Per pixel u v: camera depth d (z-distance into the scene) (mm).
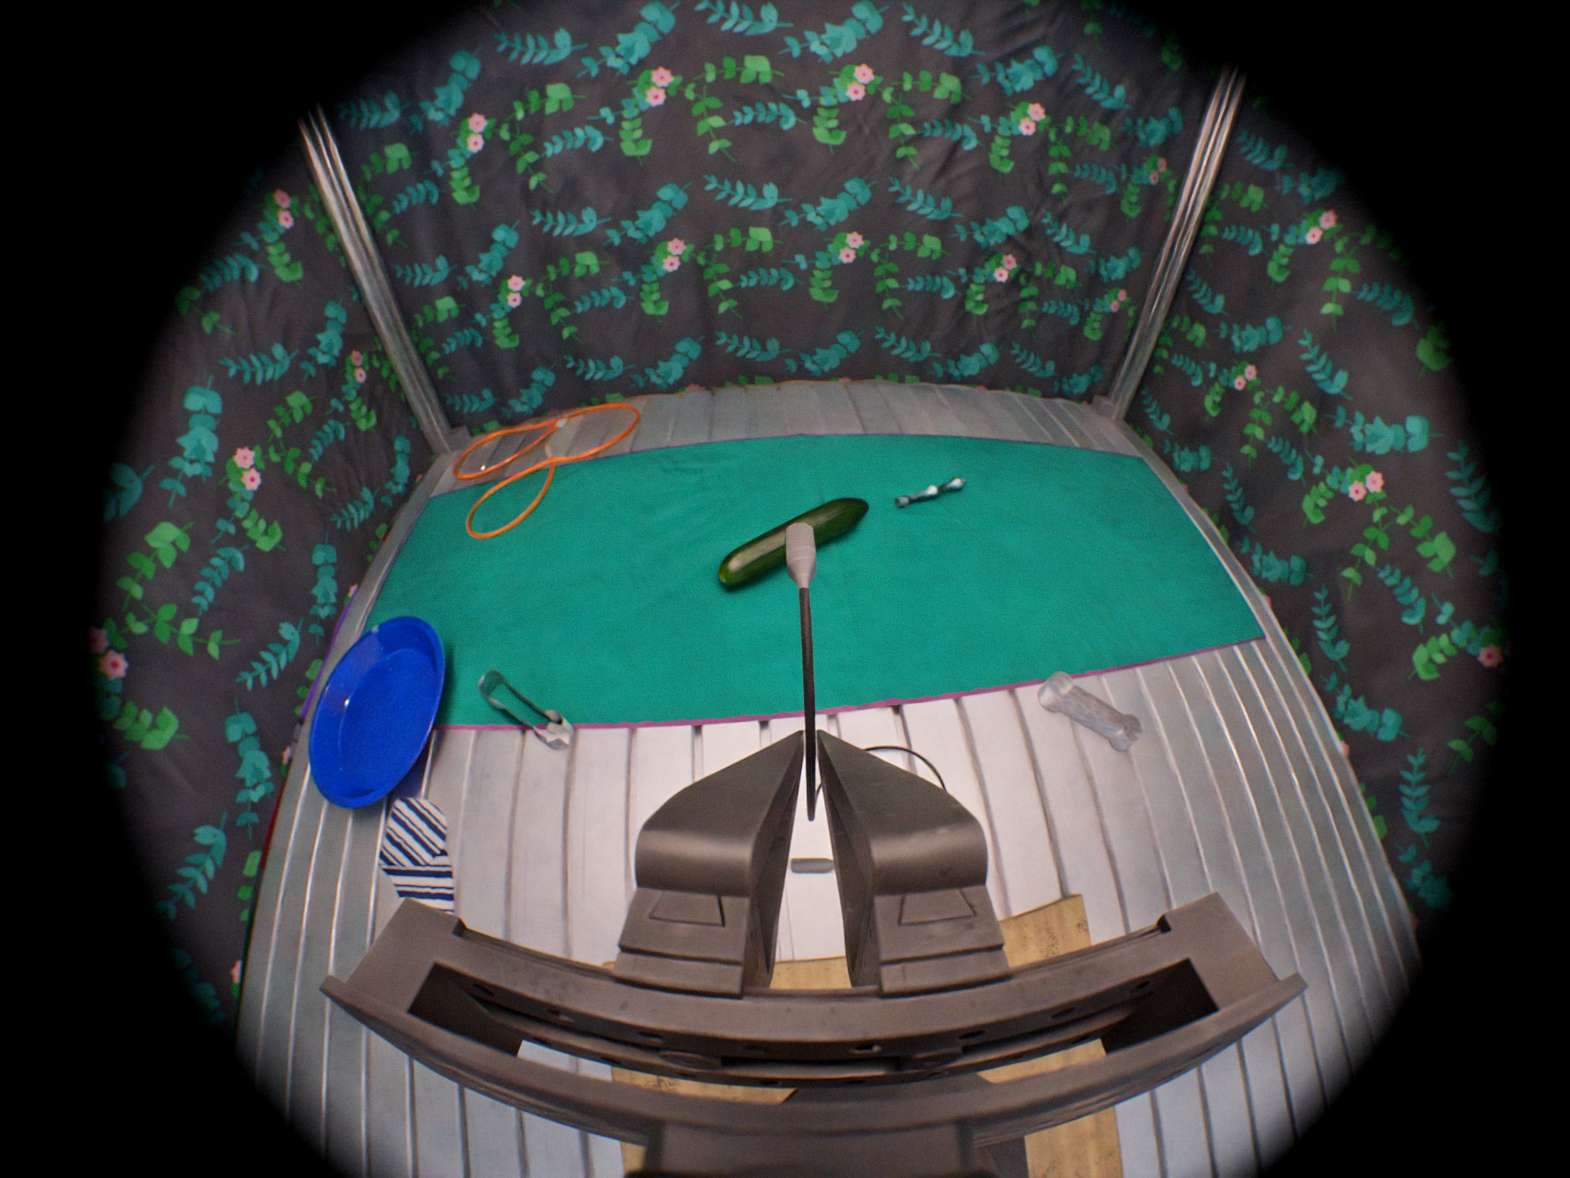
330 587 429
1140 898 283
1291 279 286
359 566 486
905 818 73
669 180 424
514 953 51
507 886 295
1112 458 671
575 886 301
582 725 383
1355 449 281
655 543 511
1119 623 455
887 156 418
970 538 523
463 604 461
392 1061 173
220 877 186
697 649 431
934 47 269
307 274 268
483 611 455
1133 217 441
